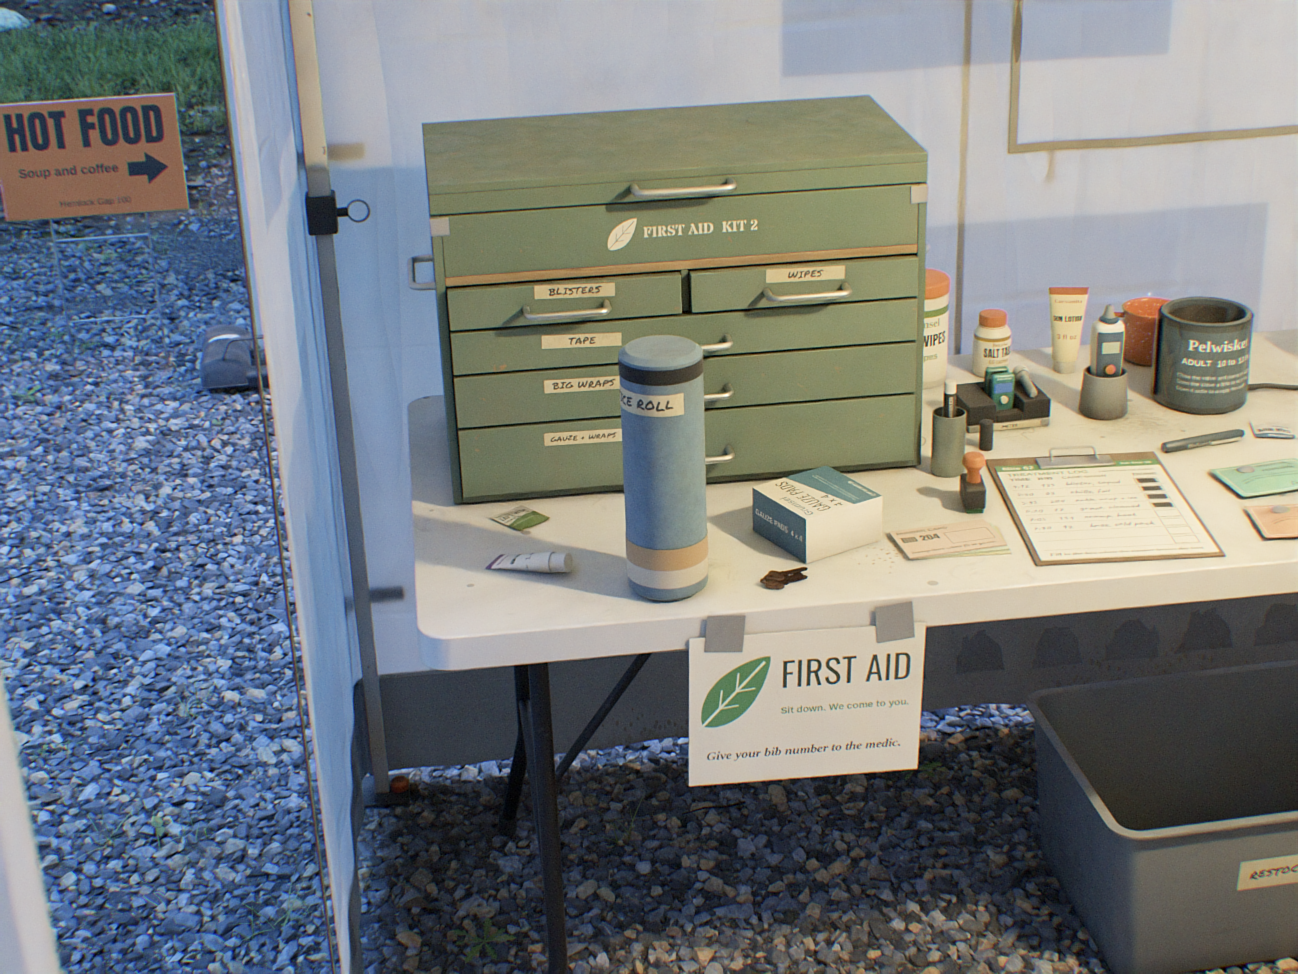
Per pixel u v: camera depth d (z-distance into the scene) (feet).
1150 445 8.740
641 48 9.444
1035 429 8.947
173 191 16.454
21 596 13.182
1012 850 10.166
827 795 10.669
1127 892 8.878
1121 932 9.010
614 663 10.795
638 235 7.988
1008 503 8.205
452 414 8.199
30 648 12.484
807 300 8.036
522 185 7.840
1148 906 8.916
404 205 9.598
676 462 7.272
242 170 16.177
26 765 11.230
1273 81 10.002
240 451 15.259
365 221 9.595
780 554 7.869
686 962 9.378
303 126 9.214
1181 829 8.705
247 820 10.611
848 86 9.674
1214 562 7.680
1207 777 10.132
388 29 9.238
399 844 10.348
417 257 8.636
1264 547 7.785
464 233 7.889
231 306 18.472
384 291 9.753
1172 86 9.920
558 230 7.935
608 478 8.367
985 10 9.632
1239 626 11.244
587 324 8.074
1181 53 9.856
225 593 13.113
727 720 7.618
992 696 11.223
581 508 8.328
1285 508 7.962
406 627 10.521
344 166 9.465
